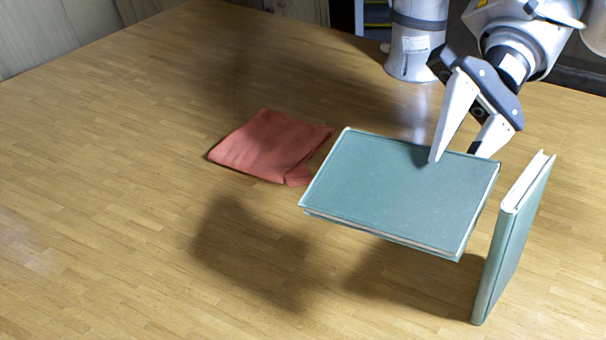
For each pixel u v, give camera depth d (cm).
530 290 69.8
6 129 92.2
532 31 52.9
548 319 66.4
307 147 89.8
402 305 67.1
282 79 109.7
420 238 50.8
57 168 84.8
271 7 207.8
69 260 70.4
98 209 78.0
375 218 53.4
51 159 86.4
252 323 64.1
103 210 77.9
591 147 95.6
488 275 57.4
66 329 62.3
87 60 112.4
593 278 71.9
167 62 113.2
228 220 77.4
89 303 65.3
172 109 99.3
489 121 57.6
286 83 108.5
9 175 83.0
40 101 99.5
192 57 115.4
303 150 89.2
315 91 106.5
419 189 53.7
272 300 66.8
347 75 112.1
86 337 61.7
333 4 331.6
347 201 55.5
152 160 87.3
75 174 83.8
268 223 77.3
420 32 103.8
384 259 72.9
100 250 71.9
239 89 105.9
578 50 256.6
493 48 55.7
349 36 126.9
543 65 58.5
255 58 116.3
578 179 88.3
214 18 131.5
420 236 50.9
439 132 53.9
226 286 68.2
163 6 179.7
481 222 79.4
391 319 65.4
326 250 73.7
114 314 64.2
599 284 71.2
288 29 128.4
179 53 116.6
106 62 112.1
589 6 57.3
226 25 128.7
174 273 69.4
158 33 123.8
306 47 121.4
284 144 89.7
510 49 54.6
